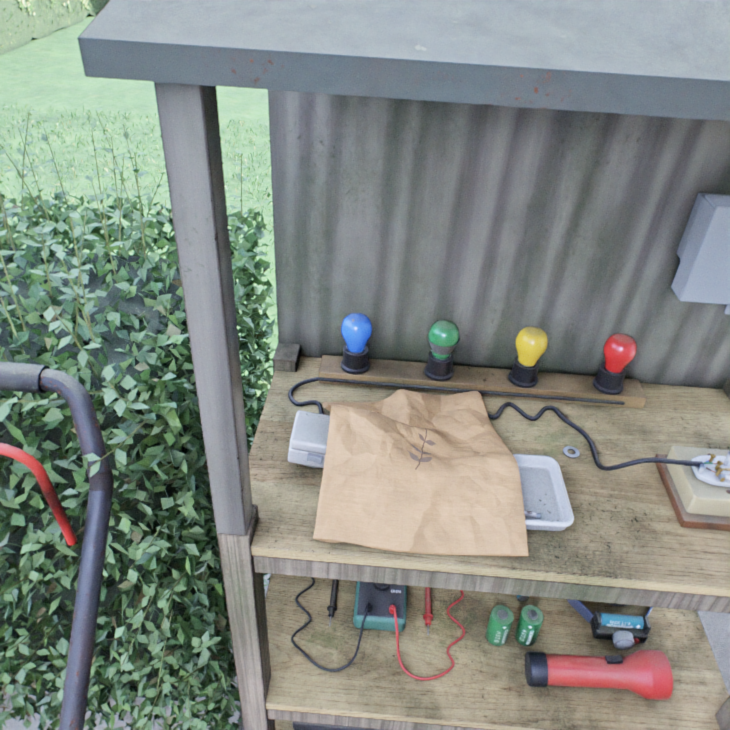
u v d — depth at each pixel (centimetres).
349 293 91.2
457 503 72.0
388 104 75.8
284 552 69.6
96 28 39.2
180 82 39.5
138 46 38.4
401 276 89.1
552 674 91.0
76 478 78.3
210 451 60.9
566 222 82.9
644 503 77.0
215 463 61.8
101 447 63.6
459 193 81.6
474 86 38.5
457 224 84.1
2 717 119.0
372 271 88.9
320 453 76.5
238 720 125.5
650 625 102.2
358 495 72.4
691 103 38.2
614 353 86.8
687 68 38.3
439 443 79.2
